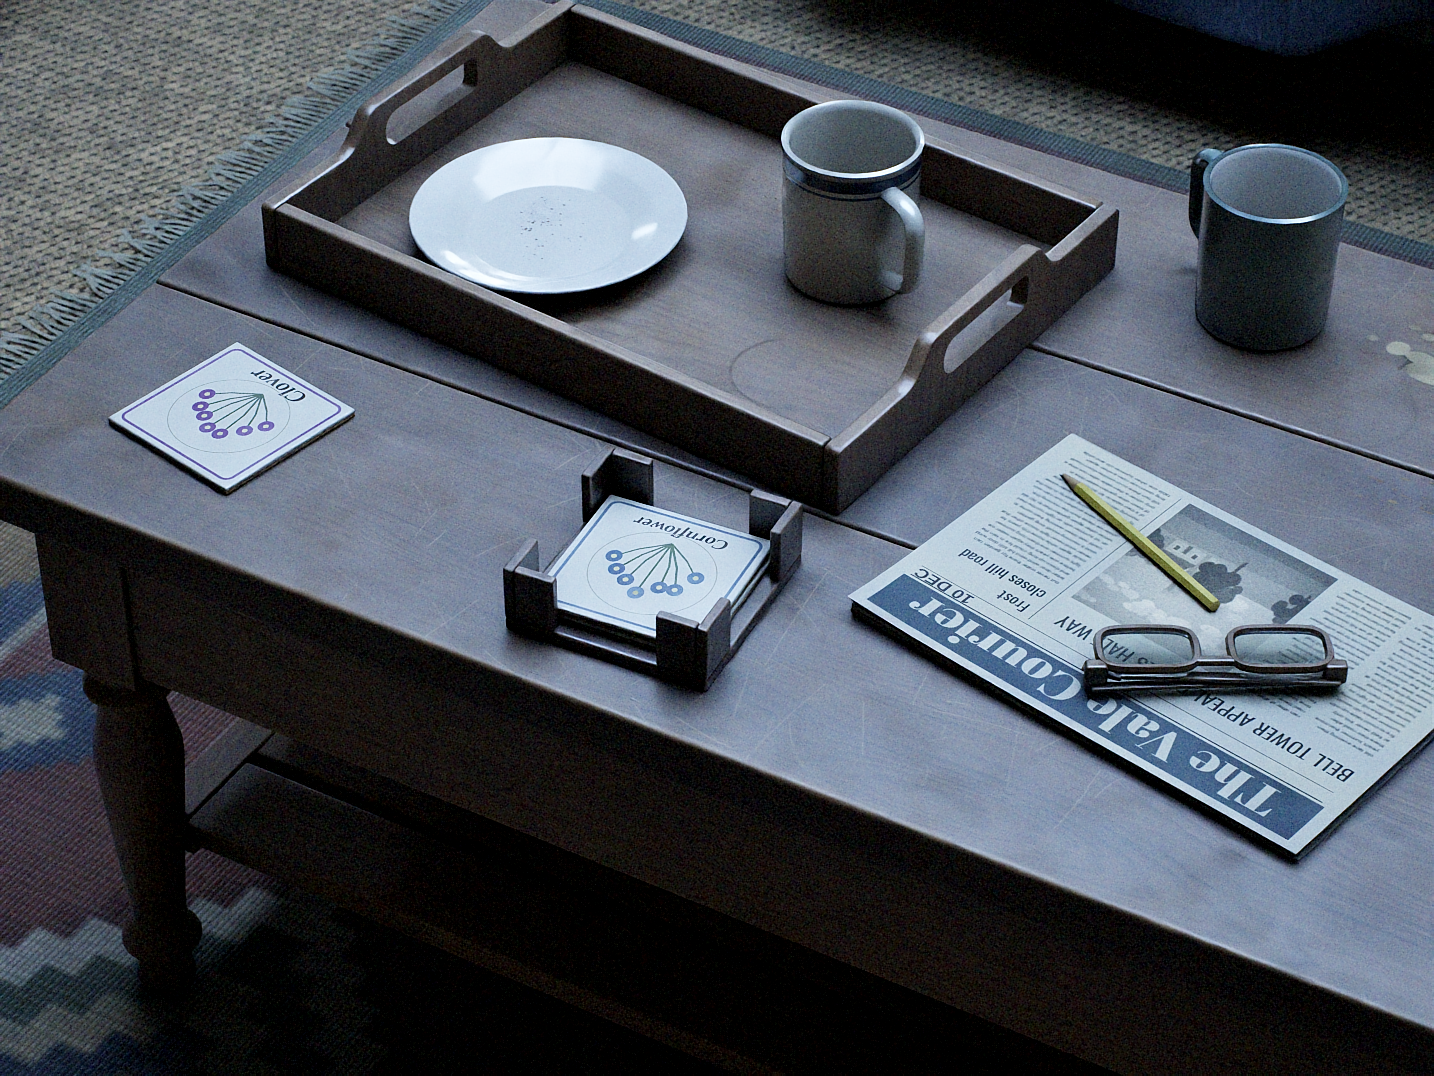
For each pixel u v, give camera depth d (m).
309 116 3.187
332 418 2.093
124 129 3.176
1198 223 2.205
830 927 1.961
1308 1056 1.830
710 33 3.293
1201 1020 1.855
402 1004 2.355
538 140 2.285
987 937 1.902
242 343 2.159
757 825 1.945
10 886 2.438
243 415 2.095
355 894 2.242
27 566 2.701
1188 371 2.139
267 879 2.444
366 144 2.244
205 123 3.184
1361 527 2.026
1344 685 1.907
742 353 2.140
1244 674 1.898
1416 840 1.830
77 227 3.058
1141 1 3.083
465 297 2.125
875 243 2.147
